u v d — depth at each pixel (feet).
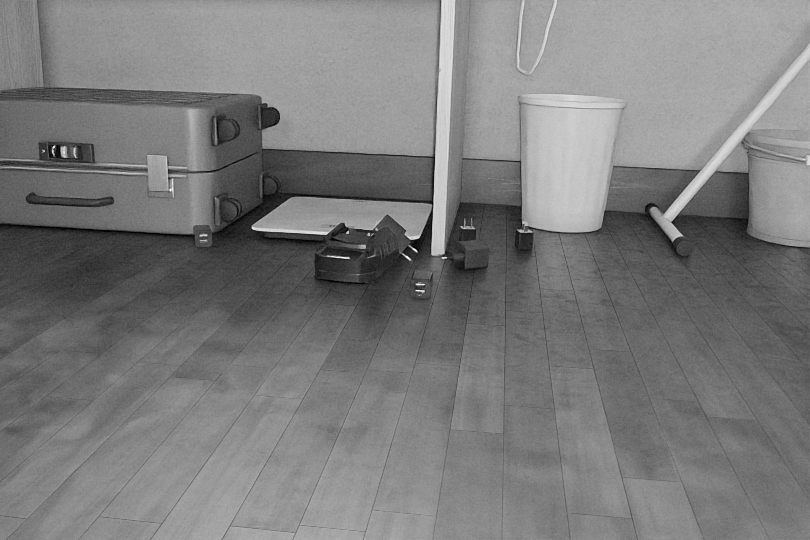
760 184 5.012
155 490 2.090
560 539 1.941
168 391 2.672
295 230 4.614
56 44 5.999
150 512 1.993
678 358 3.102
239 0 5.753
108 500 2.037
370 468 2.237
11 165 4.695
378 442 2.384
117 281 3.824
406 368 2.927
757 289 4.036
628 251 4.701
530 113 5.003
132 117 4.527
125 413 2.507
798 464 2.325
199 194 4.627
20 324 3.226
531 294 3.836
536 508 2.069
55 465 2.190
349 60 5.777
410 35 5.679
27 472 2.149
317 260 3.931
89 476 2.143
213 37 5.847
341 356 3.017
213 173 4.655
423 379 2.837
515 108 5.731
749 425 2.562
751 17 5.378
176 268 4.066
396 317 3.459
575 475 2.234
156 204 4.653
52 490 2.070
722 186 5.668
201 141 4.552
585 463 2.300
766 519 2.045
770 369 3.021
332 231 4.104
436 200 4.381
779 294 3.964
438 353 3.077
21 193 4.736
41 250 4.314
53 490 2.070
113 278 3.868
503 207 5.831
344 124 5.908
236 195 5.051
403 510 2.042
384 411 2.584
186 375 2.802
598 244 4.843
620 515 2.048
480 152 5.846
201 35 5.853
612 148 5.034
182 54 5.908
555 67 5.621
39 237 4.581
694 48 5.477
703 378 2.920
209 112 4.545
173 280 3.868
